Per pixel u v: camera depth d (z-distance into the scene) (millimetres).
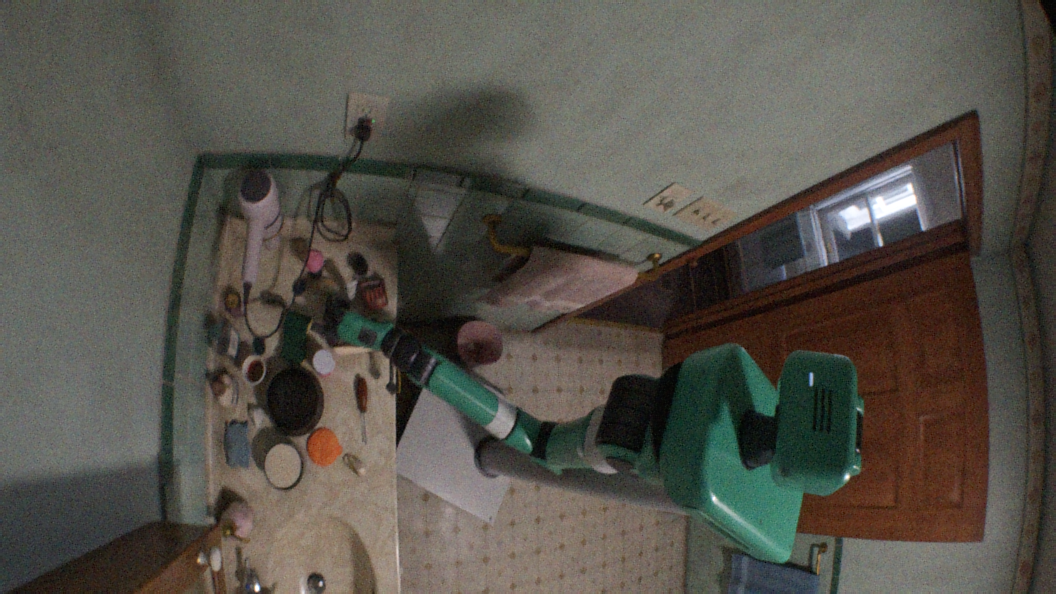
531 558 2015
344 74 496
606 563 2186
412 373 877
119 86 270
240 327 891
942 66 206
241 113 521
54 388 237
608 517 2219
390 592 961
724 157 671
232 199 750
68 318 260
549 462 910
